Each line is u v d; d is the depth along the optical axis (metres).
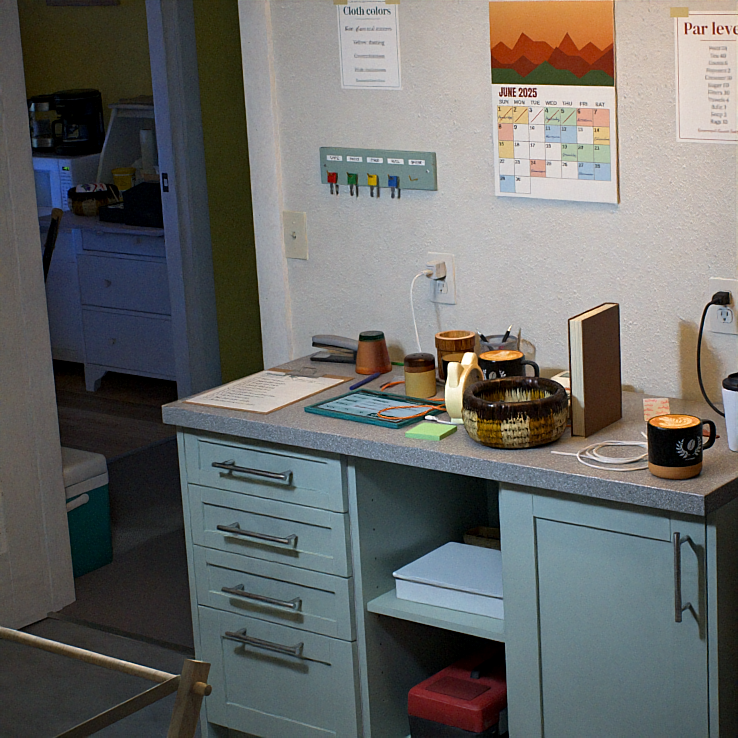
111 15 7.984
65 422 7.443
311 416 3.981
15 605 5.301
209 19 6.928
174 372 7.566
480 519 4.295
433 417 3.896
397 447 3.750
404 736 4.150
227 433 4.028
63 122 7.910
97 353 7.815
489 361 3.960
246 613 4.172
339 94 4.361
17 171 5.182
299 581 4.052
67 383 8.041
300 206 4.507
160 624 5.327
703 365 3.937
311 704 4.123
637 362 4.033
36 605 5.360
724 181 3.814
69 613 5.448
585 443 3.686
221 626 4.230
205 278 7.029
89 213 7.505
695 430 3.417
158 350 7.593
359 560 3.960
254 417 3.998
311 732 4.131
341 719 4.066
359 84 4.318
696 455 3.430
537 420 3.645
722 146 3.799
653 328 3.990
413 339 4.388
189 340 7.091
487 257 4.210
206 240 7.012
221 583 4.211
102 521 5.785
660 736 3.577
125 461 6.883
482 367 3.977
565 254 4.083
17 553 5.286
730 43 3.737
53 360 8.457
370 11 4.253
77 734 2.383
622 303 4.023
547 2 3.962
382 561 4.020
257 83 4.482
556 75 3.987
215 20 6.953
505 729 3.952
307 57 4.394
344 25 4.306
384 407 3.982
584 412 3.709
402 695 4.128
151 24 6.854
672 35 3.812
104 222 7.358
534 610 3.683
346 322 4.500
